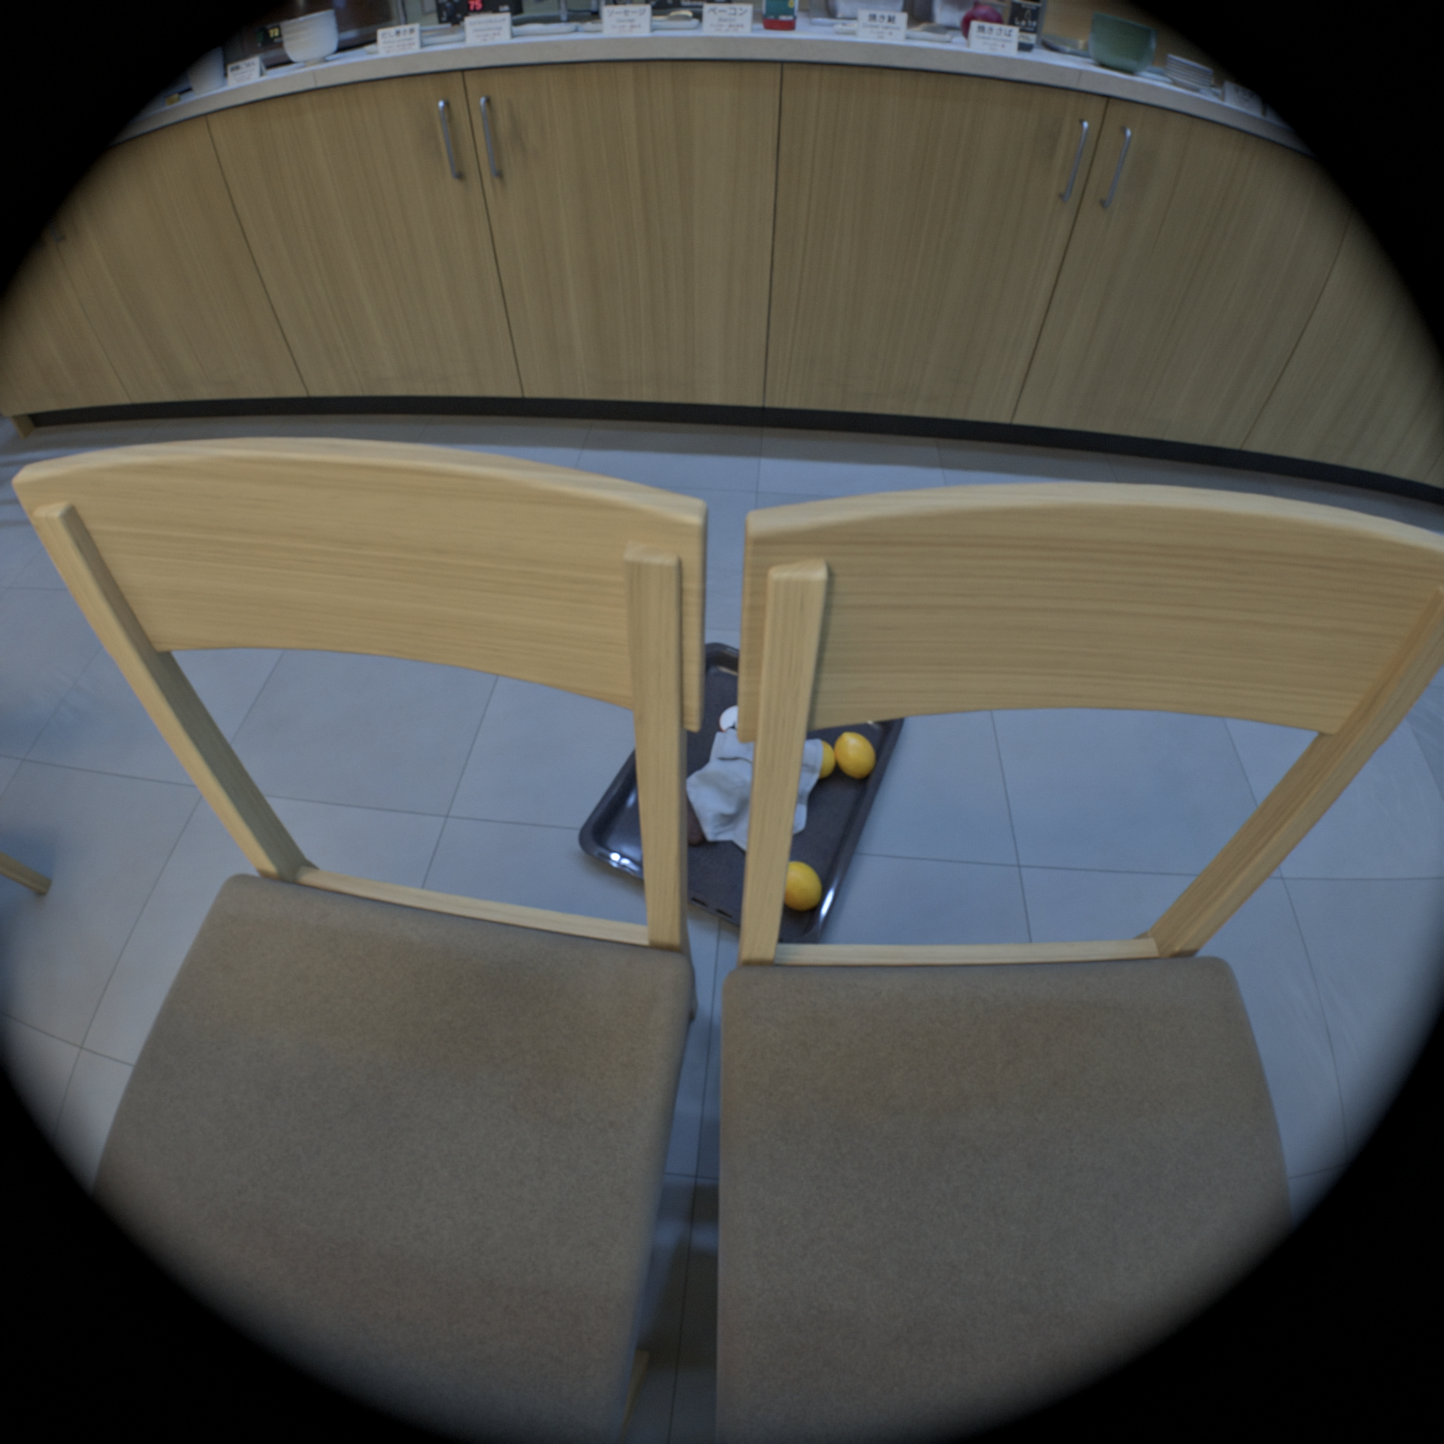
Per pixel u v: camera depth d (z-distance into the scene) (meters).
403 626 0.420
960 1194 0.433
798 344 1.545
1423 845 1.036
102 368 1.700
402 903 0.611
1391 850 1.035
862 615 0.351
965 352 1.515
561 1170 0.446
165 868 1.037
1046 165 1.198
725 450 1.741
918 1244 0.415
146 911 0.990
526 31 1.143
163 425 1.897
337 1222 0.419
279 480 0.360
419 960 0.536
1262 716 0.402
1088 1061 0.484
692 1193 0.784
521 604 0.385
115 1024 0.880
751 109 1.188
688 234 1.381
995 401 1.598
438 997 0.518
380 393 1.733
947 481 1.659
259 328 1.603
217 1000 0.510
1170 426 1.582
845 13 1.216
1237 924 0.974
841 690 0.385
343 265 1.473
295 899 0.565
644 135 1.239
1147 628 0.370
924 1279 0.402
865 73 1.120
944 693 0.399
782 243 1.377
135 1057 0.854
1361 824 1.069
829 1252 0.414
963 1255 0.410
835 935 0.983
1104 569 0.345
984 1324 0.382
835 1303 0.395
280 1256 0.401
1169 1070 0.476
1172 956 0.559
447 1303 0.392
